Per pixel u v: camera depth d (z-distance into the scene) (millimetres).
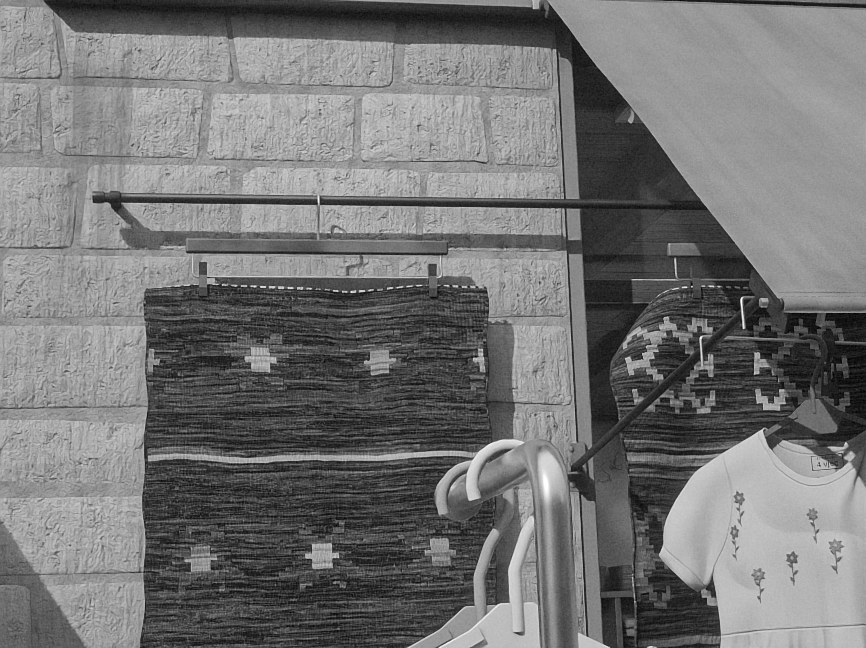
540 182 2465
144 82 2396
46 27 2388
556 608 724
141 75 2396
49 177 2338
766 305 1508
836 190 1744
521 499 2351
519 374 2391
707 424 2382
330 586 2234
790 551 1704
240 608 2200
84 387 2279
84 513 2240
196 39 2423
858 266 1536
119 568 2232
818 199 1707
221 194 2325
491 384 2381
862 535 1657
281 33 2448
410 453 2287
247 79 2423
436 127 2456
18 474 2238
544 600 728
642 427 2306
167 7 2429
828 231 1617
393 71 2468
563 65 2522
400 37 2482
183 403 2252
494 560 2279
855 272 1522
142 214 2349
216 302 2290
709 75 2126
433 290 2345
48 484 2243
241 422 2258
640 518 2269
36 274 2304
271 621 2203
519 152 2471
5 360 2268
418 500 2272
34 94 2363
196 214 2363
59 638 2198
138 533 2246
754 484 1740
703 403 2386
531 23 2523
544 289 2428
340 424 2294
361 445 2294
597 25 2303
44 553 2219
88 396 2277
